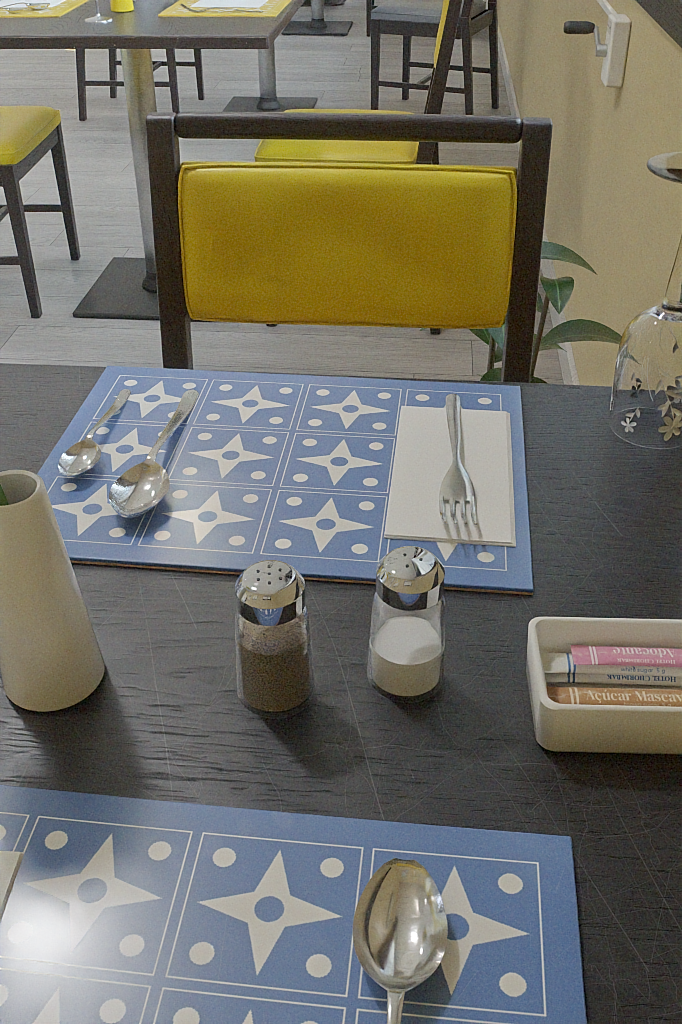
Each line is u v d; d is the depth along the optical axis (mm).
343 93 4675
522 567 602
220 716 512
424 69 5094
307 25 6043
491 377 1527
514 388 782
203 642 557
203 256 1124
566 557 617
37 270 2930
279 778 480
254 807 466
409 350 2486
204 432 731
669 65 1464
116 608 581
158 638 560
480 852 439
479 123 1046
